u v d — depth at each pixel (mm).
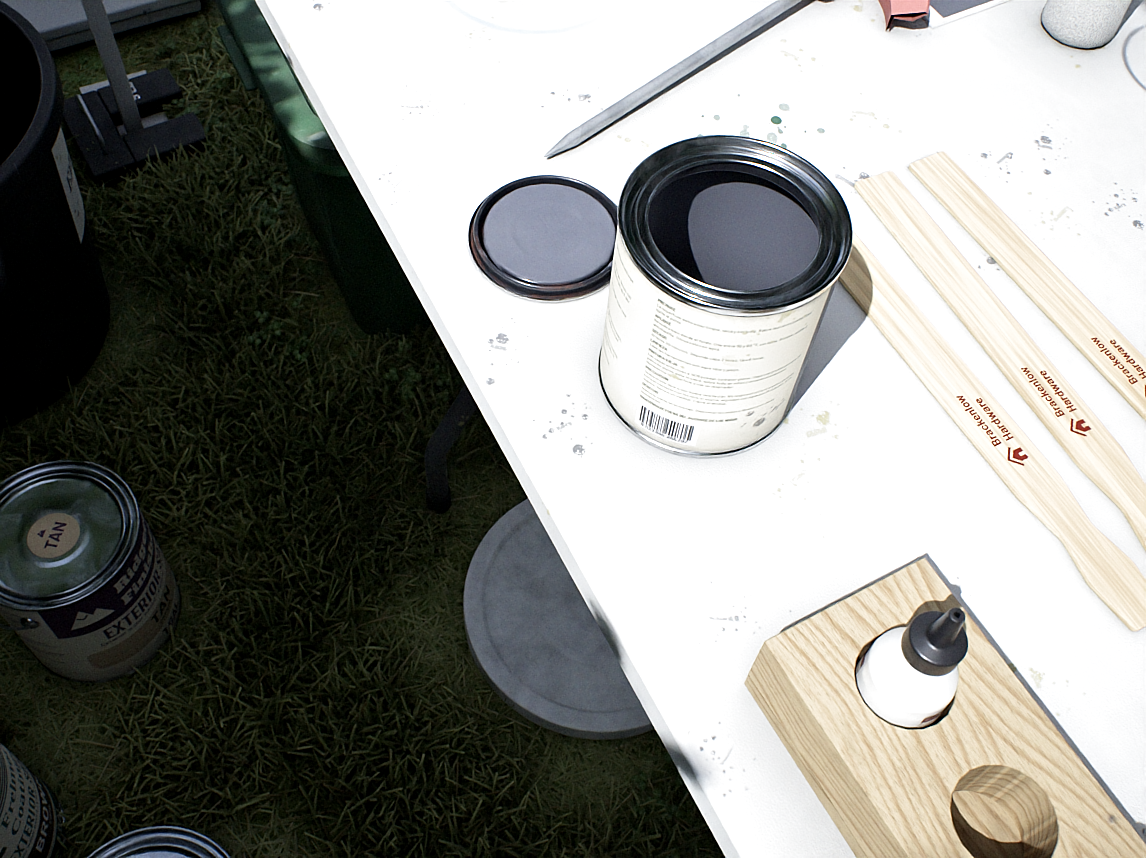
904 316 671
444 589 1373
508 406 628
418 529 1414
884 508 606
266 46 1266
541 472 607
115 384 1464
